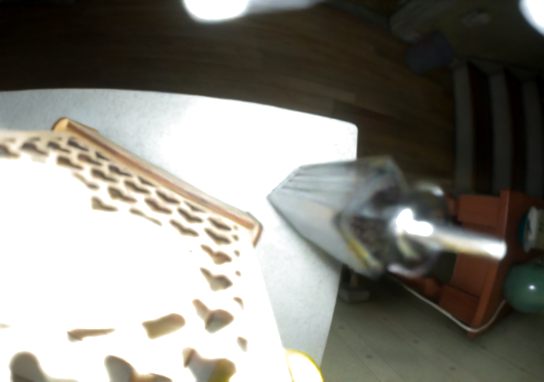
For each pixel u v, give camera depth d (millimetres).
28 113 143
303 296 215
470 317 364
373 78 1135
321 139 212
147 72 873
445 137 1296
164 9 863
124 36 829
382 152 1162
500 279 332
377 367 318
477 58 1080
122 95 168
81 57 783
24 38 668
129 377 163
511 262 344
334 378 299
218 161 191
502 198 332
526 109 1040
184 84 917
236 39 957
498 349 283
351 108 1107
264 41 988
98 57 807
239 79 971
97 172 104
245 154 196
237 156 195
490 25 756
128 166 135
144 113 174
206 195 166
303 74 1039
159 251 75
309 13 1033
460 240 57
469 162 1206
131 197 101
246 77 978
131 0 816
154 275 62
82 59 786
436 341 369
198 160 187
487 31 811
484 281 369
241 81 974
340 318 497
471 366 264
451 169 1322
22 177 54
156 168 159
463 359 290
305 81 1043
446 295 446
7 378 124
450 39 1024
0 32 600
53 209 55
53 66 745
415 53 1096
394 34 1155
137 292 51
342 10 1079
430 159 1261
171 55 893
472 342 335
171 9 872
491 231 376
